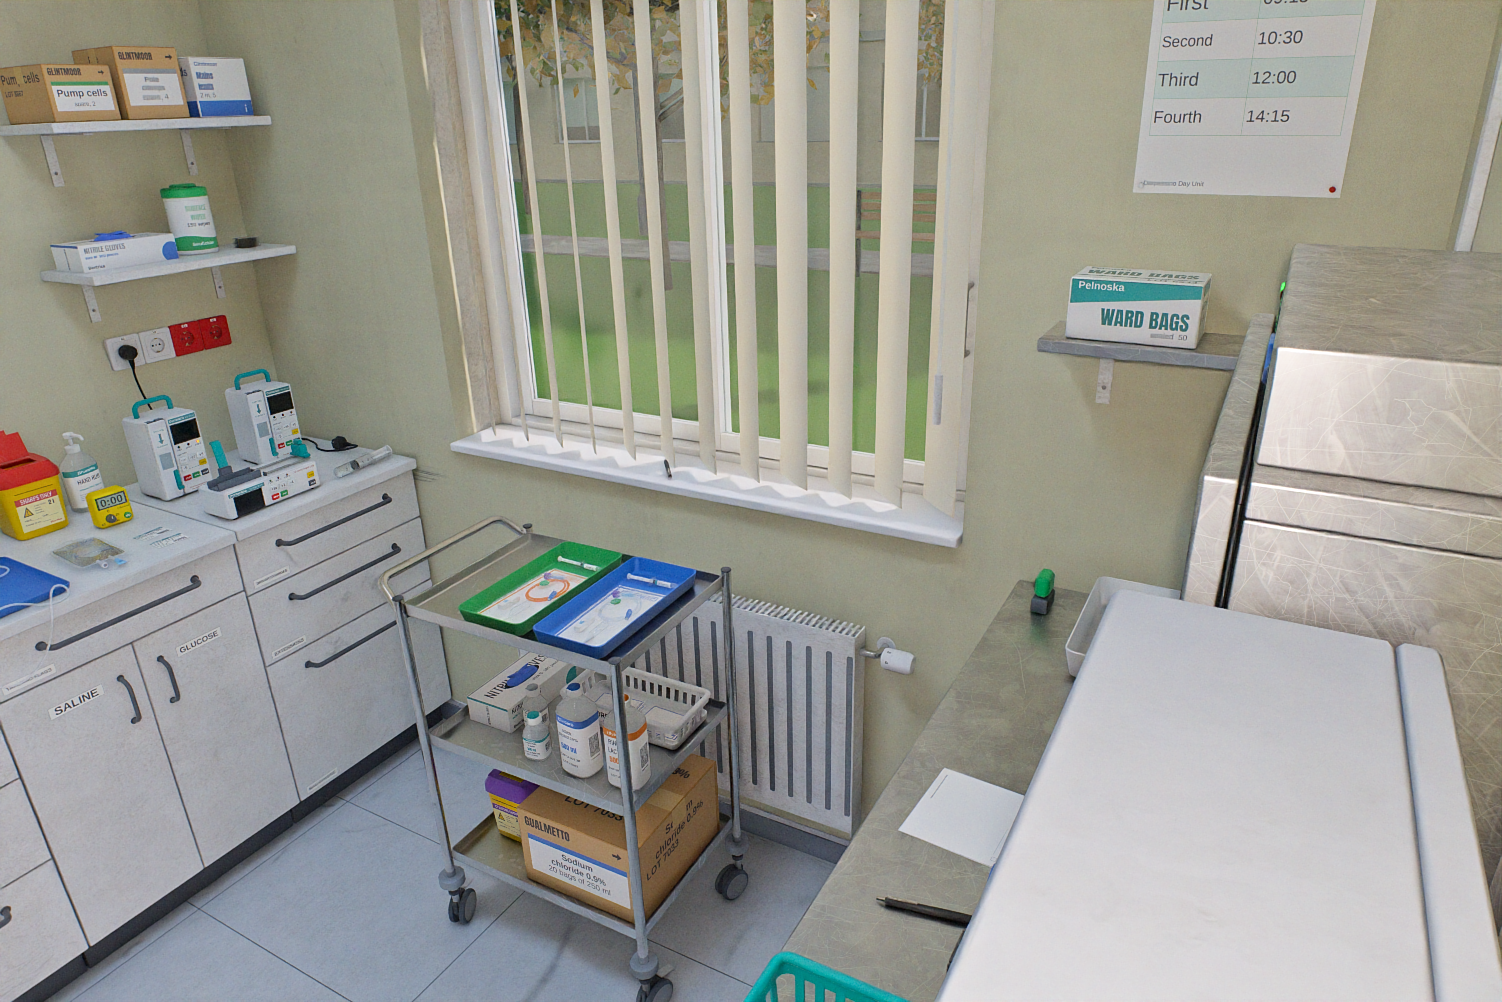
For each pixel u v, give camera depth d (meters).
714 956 2.162
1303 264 0.909
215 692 2.257
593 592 1.962
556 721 2.126
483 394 2.626
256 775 2.393
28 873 1.946
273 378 2.853
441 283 2.429
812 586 2.160
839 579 2.118
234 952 2.194
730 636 2.061
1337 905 0.404
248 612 2.300
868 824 1.262
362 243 2.484
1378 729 0.517
